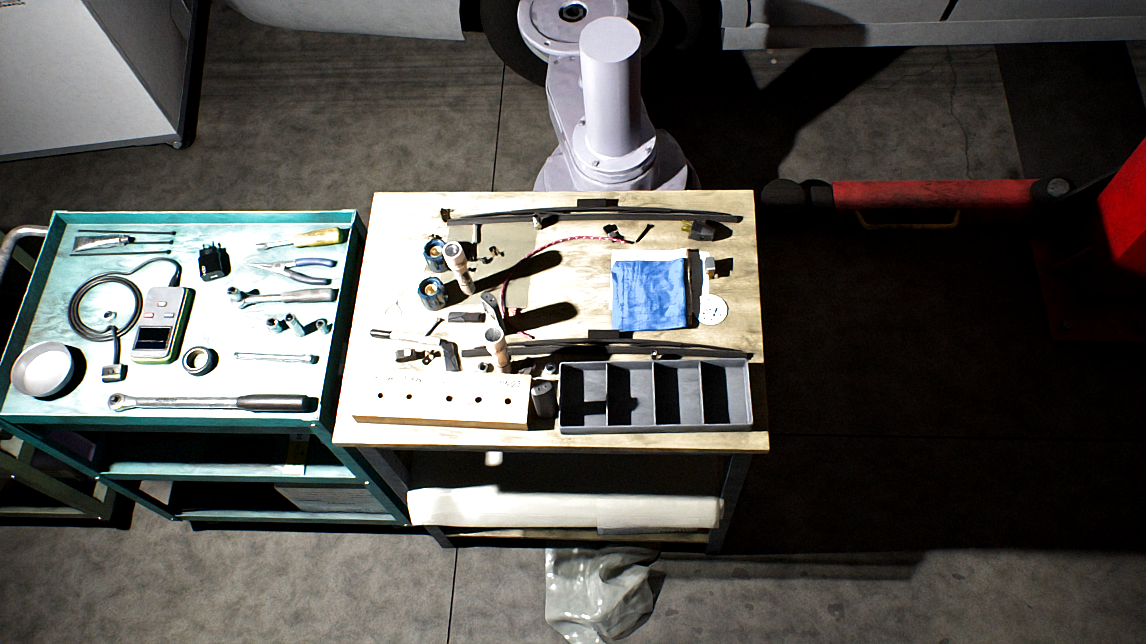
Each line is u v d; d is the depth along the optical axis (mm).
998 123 2785
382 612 2247
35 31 2427
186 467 1952
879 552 2226
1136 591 2145
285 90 3059
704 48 3010
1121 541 2198
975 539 2224
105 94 2655
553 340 1581
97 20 2426
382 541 2329
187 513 2266
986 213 2530
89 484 2321
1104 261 2338
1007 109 2806
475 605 2238
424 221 1733
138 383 1664
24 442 1967
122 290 1759
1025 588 2165
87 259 1799
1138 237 2186
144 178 2929
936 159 2741
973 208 2511
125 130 2797
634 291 1614
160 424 1621
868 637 2140
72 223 1839
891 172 2732
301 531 2356
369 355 1609
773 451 2362
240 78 3098
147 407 1630
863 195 2554
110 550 2371
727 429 1483
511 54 2759
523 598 2237
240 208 2847
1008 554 2203
